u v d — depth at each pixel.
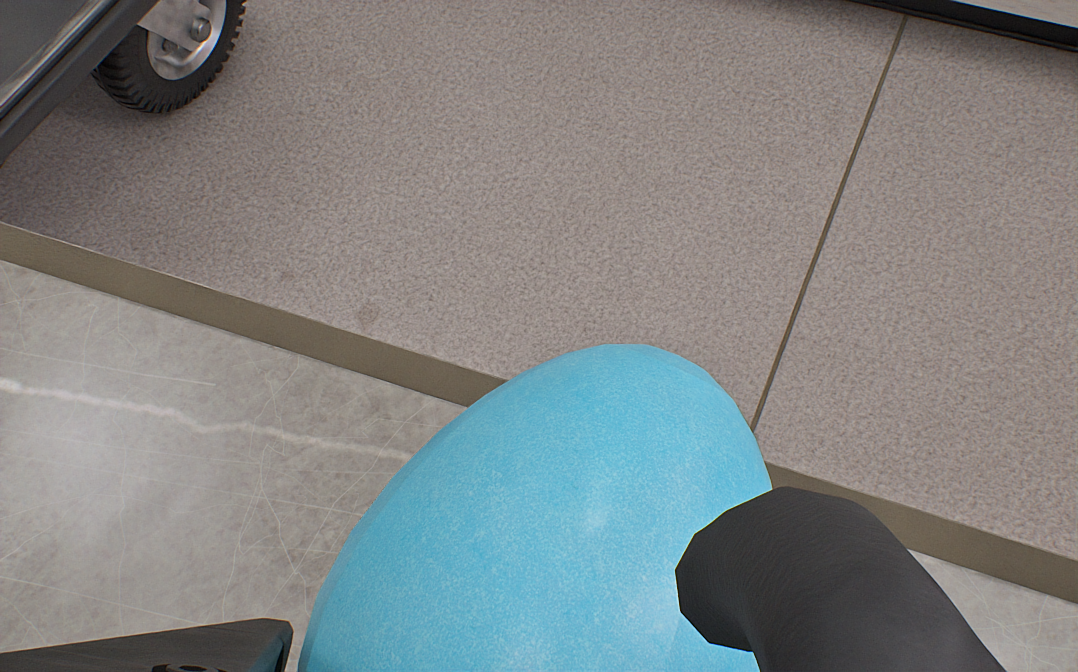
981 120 1.663
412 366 0.489
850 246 1.592
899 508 0.457
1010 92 1.679
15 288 0.504
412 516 0.195
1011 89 1.681
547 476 0.191
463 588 0.185
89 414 0.479
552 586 0.184
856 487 1.457
